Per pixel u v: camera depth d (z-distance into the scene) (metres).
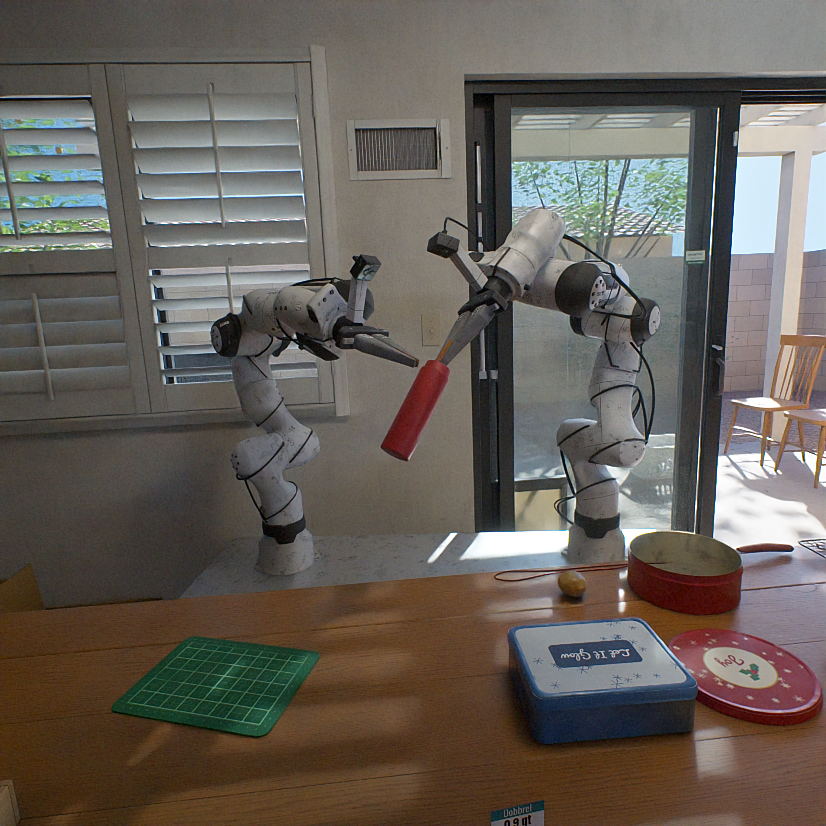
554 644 0.734
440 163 1.825
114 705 0.742
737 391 7.497
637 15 1.804
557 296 1.002
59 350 1.801
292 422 1.496
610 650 0.716
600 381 1.404
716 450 2.186
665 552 1.070
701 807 0.558
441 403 1.982
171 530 1.974
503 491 2.132
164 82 1.678
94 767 0.643
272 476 1.435
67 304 1.777
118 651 0.869
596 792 0.580
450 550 1.598
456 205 1.860
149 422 1.863
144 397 1.841
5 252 1.724
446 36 1.762
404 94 1.781
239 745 0.666
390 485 2.020
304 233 1.808
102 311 1.783
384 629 0.897
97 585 1.985
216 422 1.891
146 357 1.818
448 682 0.762
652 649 0.714
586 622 0.779
